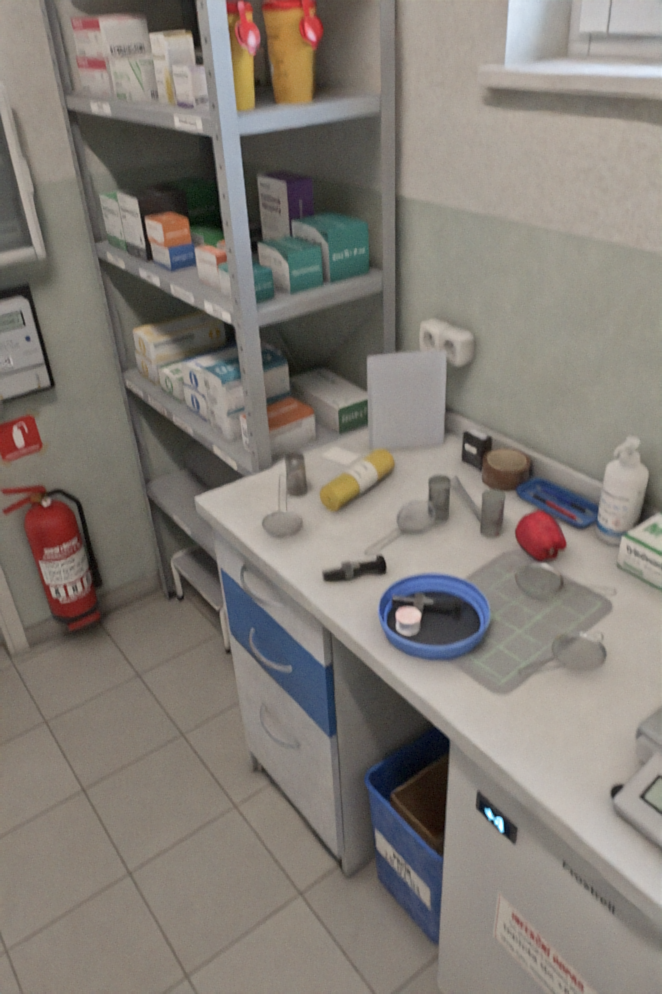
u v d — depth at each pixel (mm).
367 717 1614
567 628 1245
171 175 2207
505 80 1319
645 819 931
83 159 2004
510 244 1488
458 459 1711
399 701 1663
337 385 1994
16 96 1897
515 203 1444
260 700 1838
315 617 1347
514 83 1307
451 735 1111
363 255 1725
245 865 1896
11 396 2138
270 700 1779
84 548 2550
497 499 1420
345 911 1789
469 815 1224
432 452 1743
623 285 1321
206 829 1984
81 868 1911
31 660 2532
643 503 1446
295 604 1464
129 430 2467
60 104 1962
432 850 1519
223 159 1394
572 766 1029
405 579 1321
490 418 1707
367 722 1622
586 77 1199
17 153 1855
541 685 1150
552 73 1244
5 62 1854
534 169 1383
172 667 2473
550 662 1188
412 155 1614
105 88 1783
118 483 2524
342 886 1839
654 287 1276
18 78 1884
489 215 1504
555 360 1500
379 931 1747
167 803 2054
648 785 957
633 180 1239
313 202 1949
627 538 1332
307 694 1579
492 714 1109
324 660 1449
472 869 1281
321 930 1755
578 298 1405
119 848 1951
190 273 1823
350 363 2072
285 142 1954
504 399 1651
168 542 2747
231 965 1701
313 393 1962
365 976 1669
